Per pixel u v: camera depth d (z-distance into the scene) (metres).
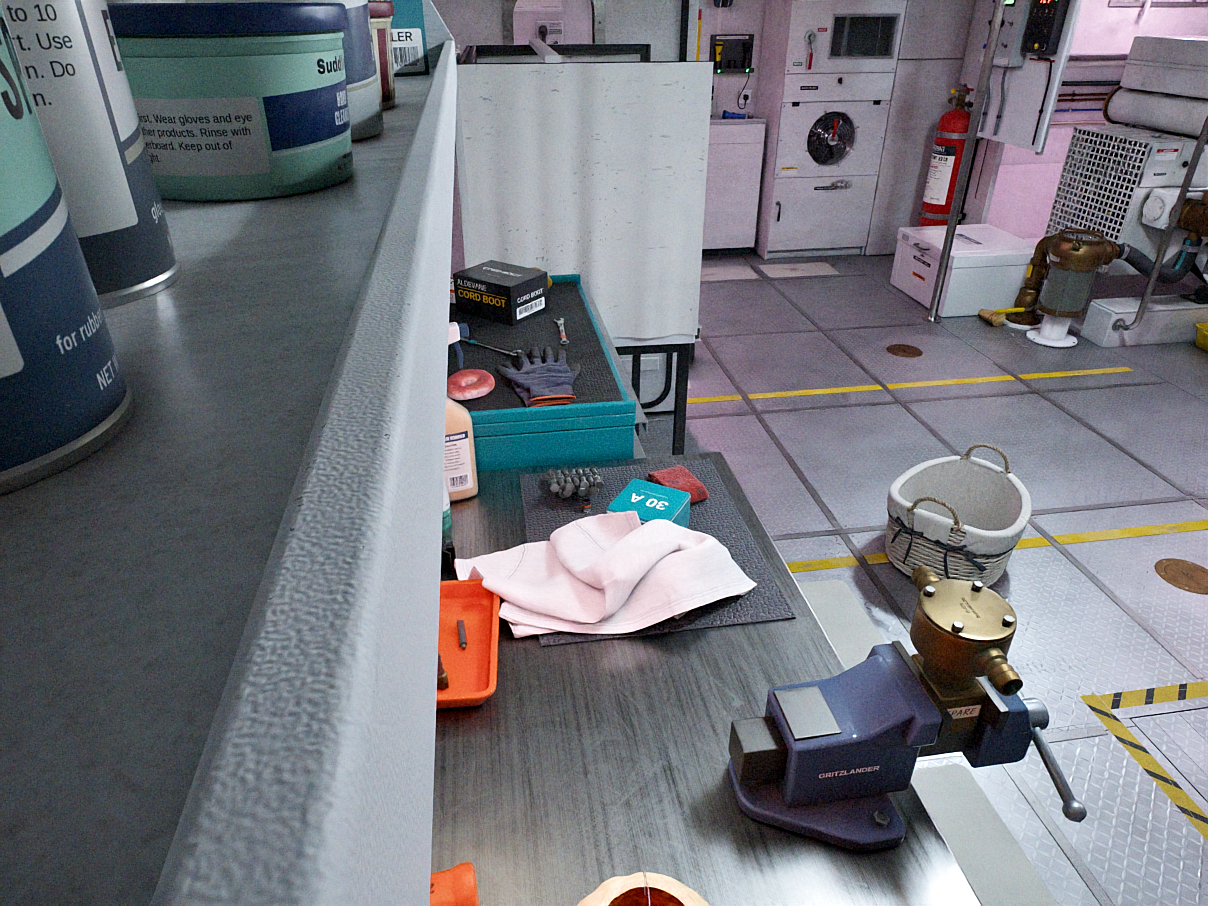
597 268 2.057
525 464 1.401
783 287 5.046
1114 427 3.400
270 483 0.149
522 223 1.978
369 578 0.076
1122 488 2.978
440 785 0.823
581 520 1.179
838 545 2.671
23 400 0.144
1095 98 5.844
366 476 0.091
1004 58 4.248
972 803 1.814
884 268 5.396
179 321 0.224
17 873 0.083
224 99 0.332
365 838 0.058
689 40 2.784
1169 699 2.082
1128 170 4.084
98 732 0.099
